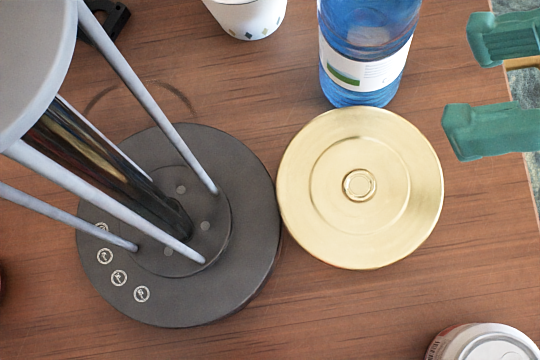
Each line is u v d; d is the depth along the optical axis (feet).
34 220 2.030
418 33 2.050
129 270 1.866
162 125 1.211
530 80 5.016
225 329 1.938
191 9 2.111
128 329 1.956
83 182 0.875
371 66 1.620
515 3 5.124
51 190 2.042
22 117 0.623
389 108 2.016
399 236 1.725
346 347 1.908
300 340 1.919
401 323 1.909
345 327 1.917
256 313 1.940
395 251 1.719
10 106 0.623
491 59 1.497
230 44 2.083
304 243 1.738
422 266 1.932
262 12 1.857
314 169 1.765
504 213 1.942
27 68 0.629
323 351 1.910
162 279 1.857
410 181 1.746
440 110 2.005
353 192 1.749
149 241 1.841
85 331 1.963
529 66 2.192
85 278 1.990
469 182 1.963
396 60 1.648
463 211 1.950
